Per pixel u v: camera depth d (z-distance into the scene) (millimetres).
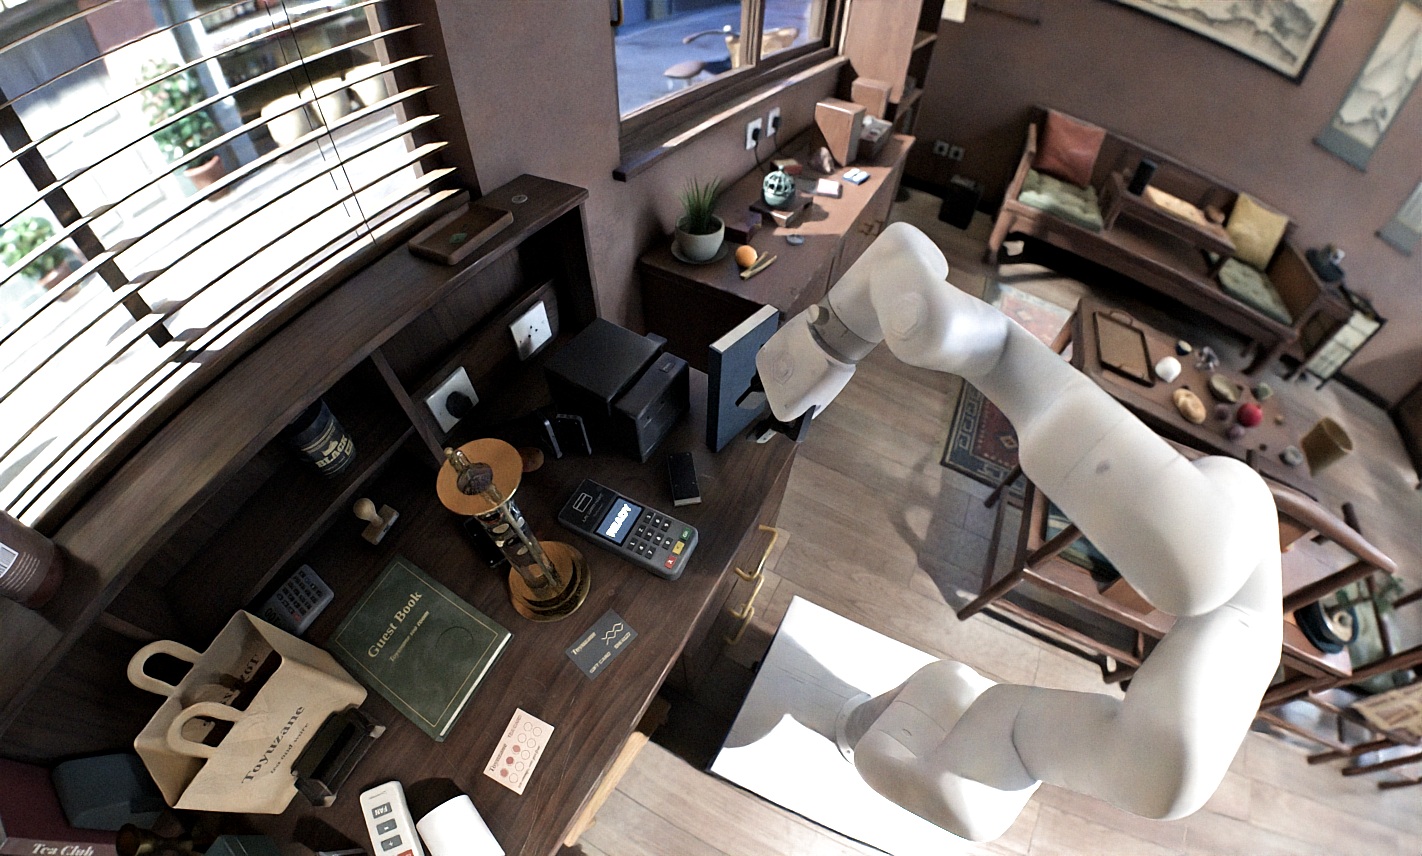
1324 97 1568
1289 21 1464
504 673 578
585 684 579
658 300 1330
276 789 410
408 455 782
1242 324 2070
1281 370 2366
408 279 585
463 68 598
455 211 670
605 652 607
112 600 298
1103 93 2293
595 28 771
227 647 416
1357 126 1523
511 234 655
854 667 772
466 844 400
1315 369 2219
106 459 370
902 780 392
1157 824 978
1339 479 1800
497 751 515
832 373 505
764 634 1385
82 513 331
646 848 1009
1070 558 1093
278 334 514
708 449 823
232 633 420
